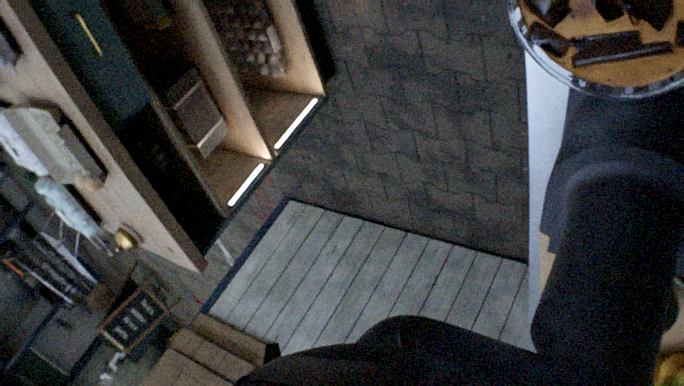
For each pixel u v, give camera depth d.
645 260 0.275
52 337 9.335
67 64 0.950
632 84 0.231
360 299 2.172
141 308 5.759
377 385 0.093
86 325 9.334
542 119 0.420
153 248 1.472
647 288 0.266
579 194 0.340
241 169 1.630
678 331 0.520
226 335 2.179
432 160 1.937
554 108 0.405
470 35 1.441
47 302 9.752
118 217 1.432
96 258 7.471
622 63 0.226
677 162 0.289
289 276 2.354
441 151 1.873
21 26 0.850
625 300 0.260
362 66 1.757
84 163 1.099
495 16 1.350
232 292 2.375
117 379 8.302
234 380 1.967
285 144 1.657
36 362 7.803
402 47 1.604
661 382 0.502
